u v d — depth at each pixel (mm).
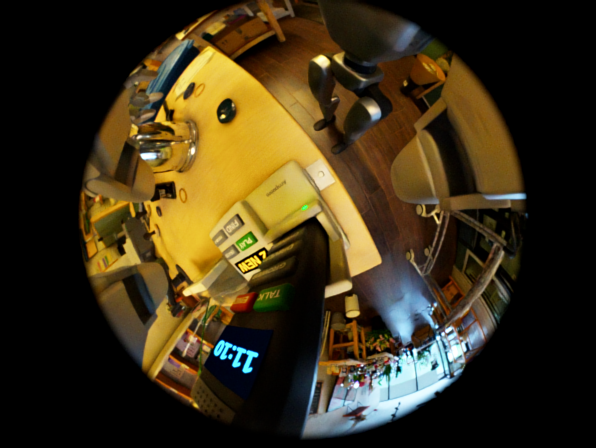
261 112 120
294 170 123
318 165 133
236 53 422
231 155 144
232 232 135
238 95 111
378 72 151
